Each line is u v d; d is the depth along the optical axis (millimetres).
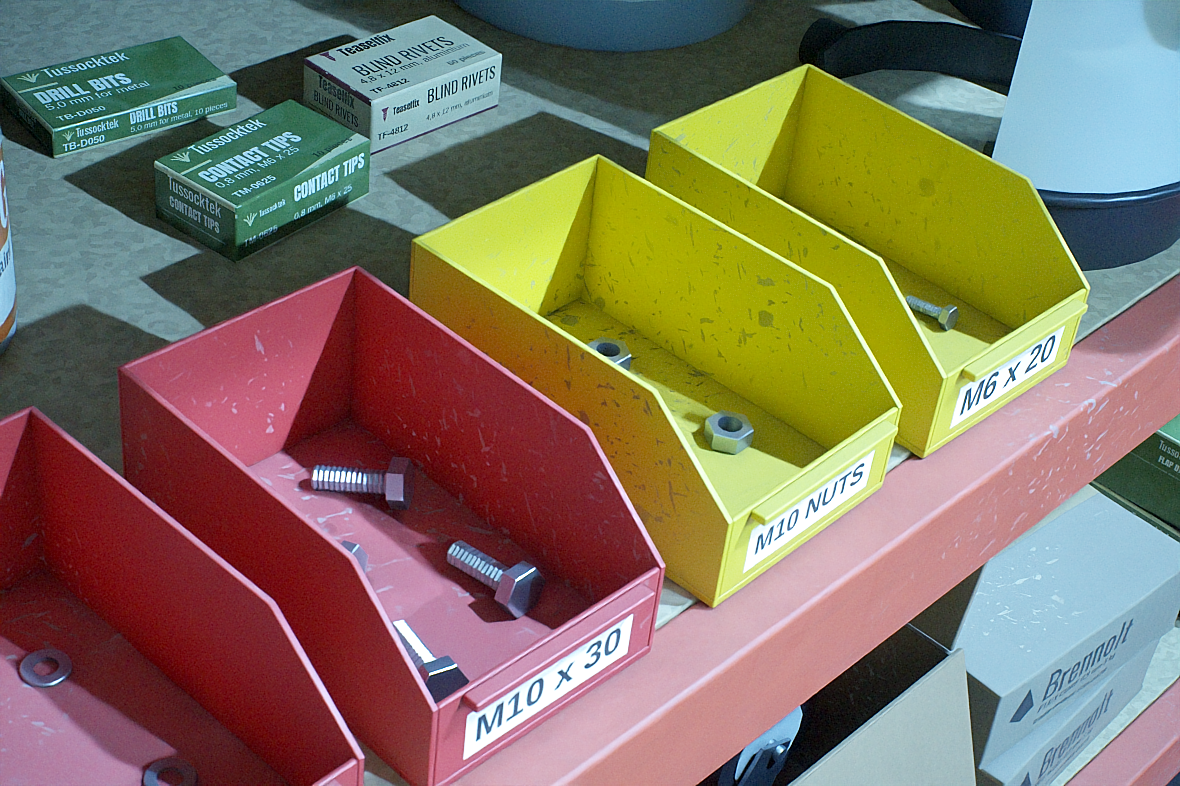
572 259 824
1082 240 898
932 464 783
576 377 702
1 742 614
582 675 651
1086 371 846
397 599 683
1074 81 843
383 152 931
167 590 617
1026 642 1161
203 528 657
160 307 814
